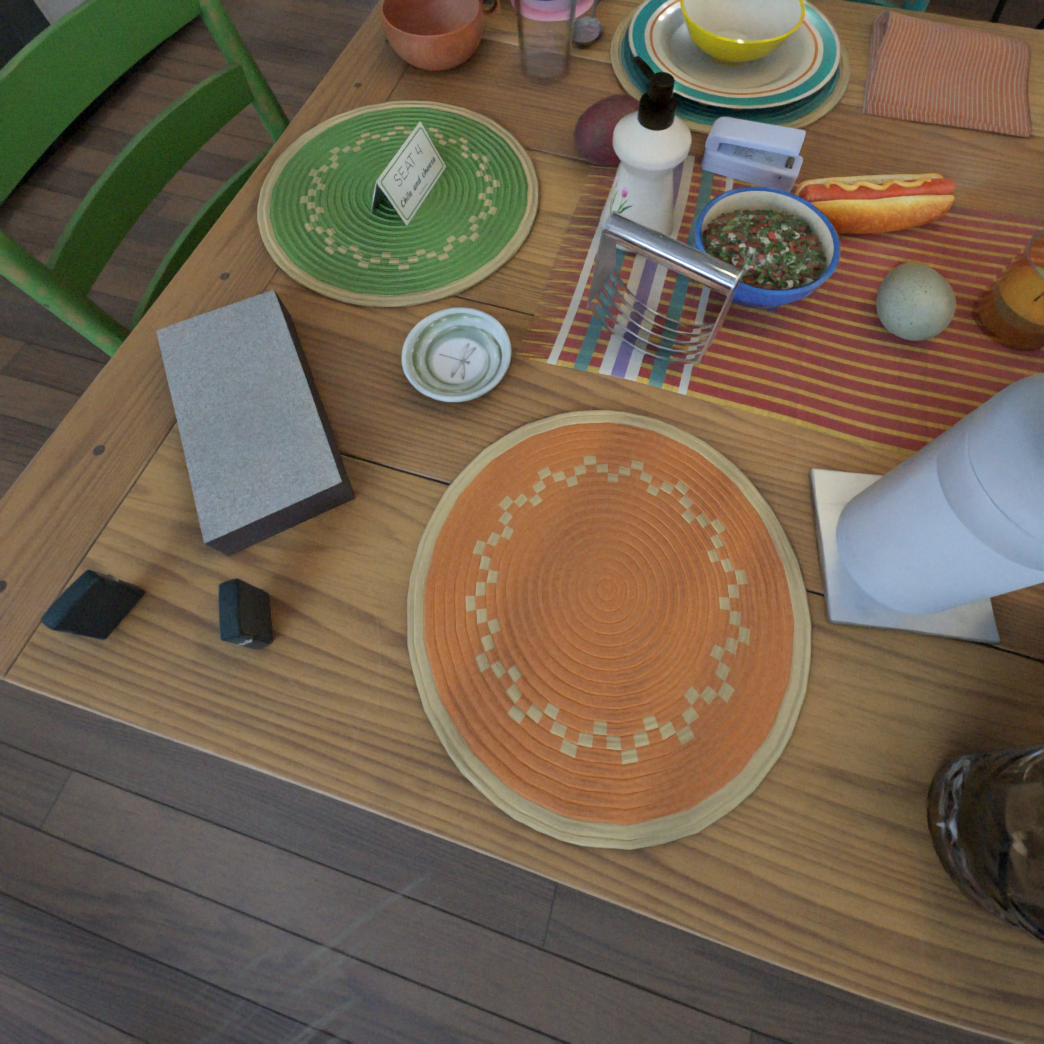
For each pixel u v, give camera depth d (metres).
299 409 0.498
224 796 1.022
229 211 0.656
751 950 0.369
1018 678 0.442
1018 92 0.754
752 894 0.382
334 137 0.706
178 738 0.420
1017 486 0.299
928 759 0.417
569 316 0.590
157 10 0.730
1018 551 0.325
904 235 0.643
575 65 0.786
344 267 0.614
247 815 1.010
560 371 0.562
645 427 0.529
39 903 0.954
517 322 0.589
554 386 0.554
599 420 0.532
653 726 0.420
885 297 0.558
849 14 0.840
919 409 0.543
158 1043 0.877
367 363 0.565
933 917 0.377
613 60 0.782
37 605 0.461
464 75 0.774
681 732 0.418
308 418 0.494
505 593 0.461
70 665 0.442
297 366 0.518
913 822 0.400
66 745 1.057
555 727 0.418
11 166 0.623
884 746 0.420
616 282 0.611
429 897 0.961
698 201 0.667
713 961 0.927
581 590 0.461
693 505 0.495
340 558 0.478
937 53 0.774
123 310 1.496
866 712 0.430
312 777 0.409
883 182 0.625
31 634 0.453
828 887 0.384
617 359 0.566
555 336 0.579
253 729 0.423
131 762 1.045
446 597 0.459
